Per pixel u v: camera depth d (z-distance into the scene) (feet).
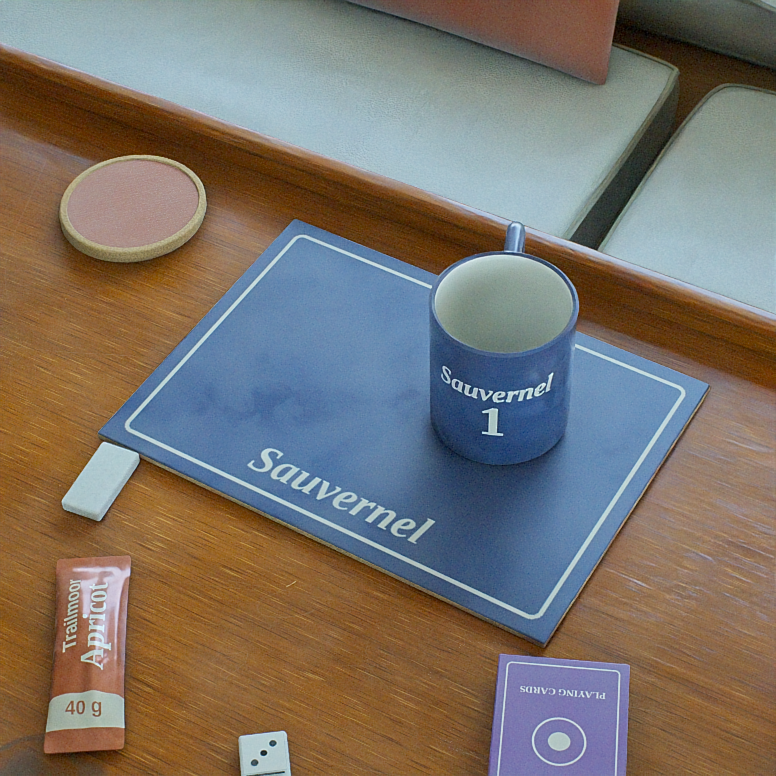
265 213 3.819
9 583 3.181
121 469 3.317
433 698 3.007
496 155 5.252
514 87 5.458
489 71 5.511
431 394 3.318
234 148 3.891
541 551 3.188
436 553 3.189
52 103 4.081
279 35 5.630
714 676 3.026
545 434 3.284
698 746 2.936
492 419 3.214
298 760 2.932
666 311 3.571
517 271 3.284
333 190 3.823
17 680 3.045
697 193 5.121
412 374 3.479
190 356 3.521
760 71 6.130
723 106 5.417
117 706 2.973
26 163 3.943
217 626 3.112
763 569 3.173
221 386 3.466
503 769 2.841
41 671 3.056
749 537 3.221
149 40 5.628
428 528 3.227
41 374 3.518
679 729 2.958
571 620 3.108
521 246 3.292
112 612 3.081
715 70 6.138
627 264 3.573
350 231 3.777
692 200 5.102
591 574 3.166
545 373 3.154
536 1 5.334
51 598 3.158
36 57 4.058
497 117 5.360
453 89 5.447
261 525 3.259
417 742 2.951
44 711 3.003
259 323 3.578
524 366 3.116
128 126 4.021
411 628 3.103
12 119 4.045
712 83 6.091
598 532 3.214
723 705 2.987
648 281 3.542
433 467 3.322
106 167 3.874
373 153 5.271
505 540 3.206
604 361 3.493
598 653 3.061
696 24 6.108
